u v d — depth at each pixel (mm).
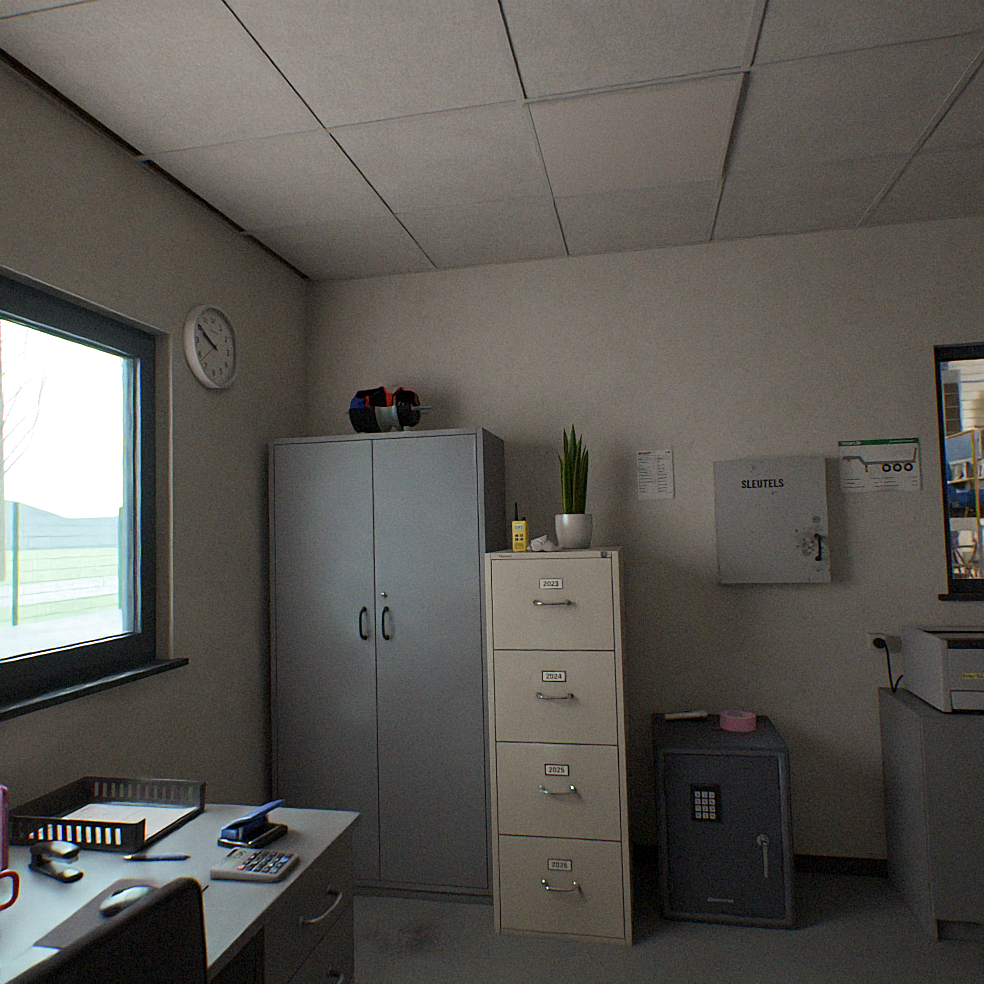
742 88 1995
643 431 3108
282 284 3234
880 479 2906
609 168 2399
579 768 2478
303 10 1661
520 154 2326
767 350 3021
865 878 2833
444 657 2775
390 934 2528
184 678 2448
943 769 2397
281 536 2934
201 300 2624
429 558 2805
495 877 2519
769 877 2510
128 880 1400
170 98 1978
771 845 2513
